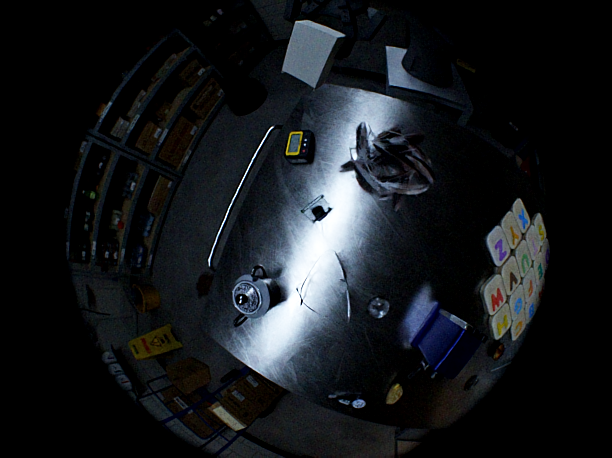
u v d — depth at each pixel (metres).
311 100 0.445
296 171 0.424
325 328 0.359
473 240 0.298
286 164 0.433
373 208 0.367
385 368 0.310
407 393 0.281
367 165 0.368
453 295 0.296
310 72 0.205
